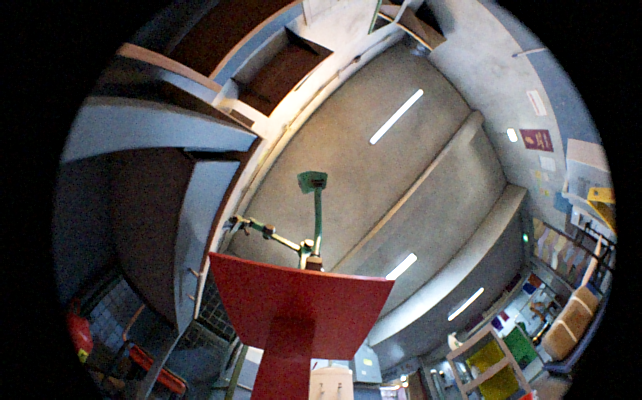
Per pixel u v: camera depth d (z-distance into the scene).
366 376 1.823
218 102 0.439
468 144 1.663
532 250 1.964
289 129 1.359
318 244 0.466
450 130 1.611
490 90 0.794
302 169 1.891
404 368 3.820
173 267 0.201
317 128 1.688
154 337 0.629
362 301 0.315
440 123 1.586
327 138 1.742
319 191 0.512
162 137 0.067
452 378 3.644
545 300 1.641
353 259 2.221
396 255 2.395
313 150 1.799
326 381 0.770
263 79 0.495
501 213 1.814
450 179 1.908
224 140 0.160
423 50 0.789
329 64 0.844
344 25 0.427
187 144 0.104
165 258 0.212
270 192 1.995
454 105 1.430
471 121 1.378
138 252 0.210
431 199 2.039
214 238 0.320
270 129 1.105
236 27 0.090
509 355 0.383
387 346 3.378
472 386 0.452
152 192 0.158
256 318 0.345
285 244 0.719
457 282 2.069
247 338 0.396
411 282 2.637
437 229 2.227
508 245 2.252
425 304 2.364
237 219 0.591
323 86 1.160
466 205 2.060
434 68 1.193
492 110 1.045
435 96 1.415
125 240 0.196
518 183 1.529
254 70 0.436
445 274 2.381
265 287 0.299
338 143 1.768
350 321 0.343
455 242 2.329
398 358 3.839
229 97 0.471
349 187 1.989
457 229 2.230
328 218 2.150
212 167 0.176
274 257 2.388
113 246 0.221
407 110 1.556
